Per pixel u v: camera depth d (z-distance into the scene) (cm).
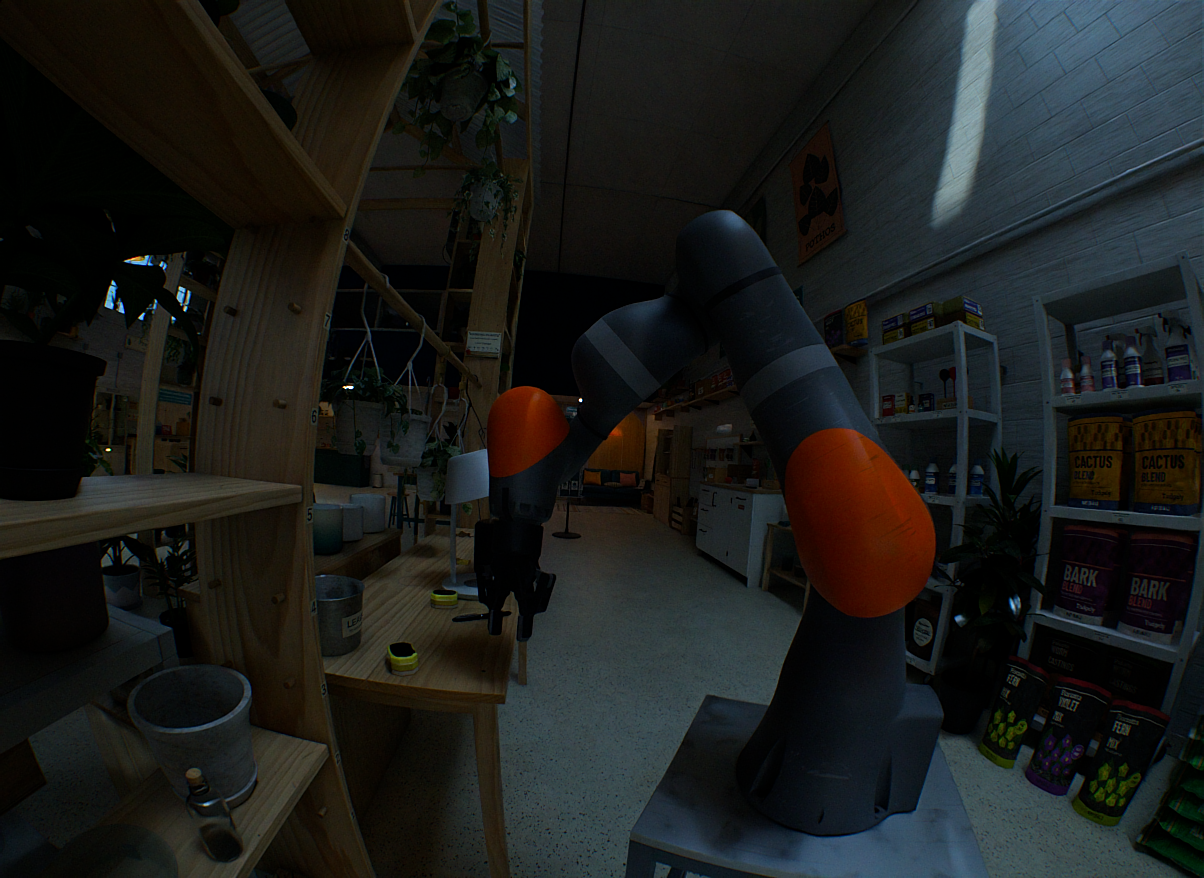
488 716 58.0
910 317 196.3
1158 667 56.2
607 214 655.6
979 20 123.4
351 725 84.0
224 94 17.0
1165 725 40.4
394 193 563.7
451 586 95.4
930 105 189.2
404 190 559.0
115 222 42.2
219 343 37.1
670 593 334.1
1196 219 52.7
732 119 406.0
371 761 91.4
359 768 83.0
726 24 270.0
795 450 43.5
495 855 56.6
